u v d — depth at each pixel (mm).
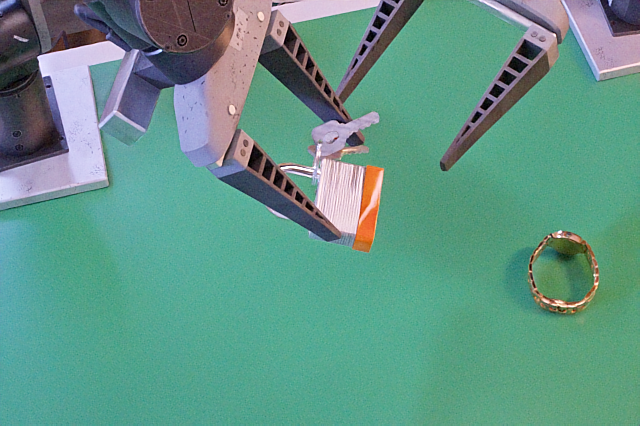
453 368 1104
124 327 1140
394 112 1281
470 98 1289
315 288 1159
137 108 804
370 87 1302
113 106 800
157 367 1115
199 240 1195
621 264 1163
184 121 778
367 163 1243
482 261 1170
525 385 1092
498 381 1095
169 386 1103
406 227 1196
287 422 1079
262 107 1291
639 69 1298
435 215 1203
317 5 1380
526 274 1160
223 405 1090
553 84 1297
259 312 1145
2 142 1227
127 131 807
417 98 1291
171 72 776
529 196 1213
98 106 1299
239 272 1172
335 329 1132
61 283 1171
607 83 1296
